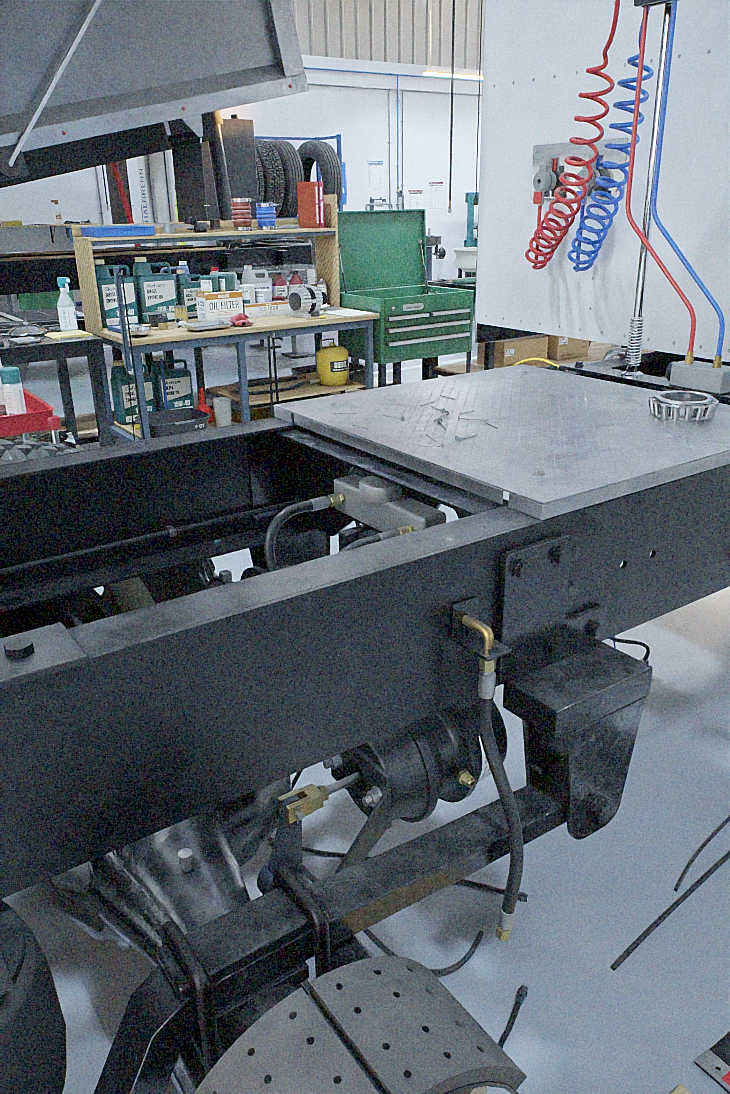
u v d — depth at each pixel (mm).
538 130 2725
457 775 1440
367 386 5518
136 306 5014
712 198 2295
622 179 2507
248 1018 1093
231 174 8536
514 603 1322
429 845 1318
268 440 1975
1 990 867
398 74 12698
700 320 2409
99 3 6133
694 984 1804
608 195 2451
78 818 1006
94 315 4849
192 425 4884
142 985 1097
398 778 1364
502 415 1838
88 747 984
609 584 1478
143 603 2167
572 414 1836
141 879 1295
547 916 1980
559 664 1426
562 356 6703
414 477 1581
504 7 2723
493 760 1298
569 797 1393
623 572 1491
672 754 2541
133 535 1862
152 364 5230
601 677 1386
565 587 1384
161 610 1059
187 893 1264
